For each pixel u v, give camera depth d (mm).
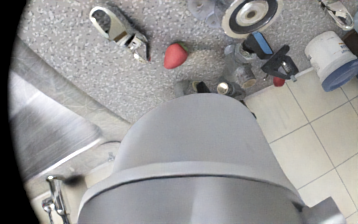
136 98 268
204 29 229
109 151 327
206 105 83
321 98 460
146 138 70
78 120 303
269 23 217
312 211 54
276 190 51
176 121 74
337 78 343
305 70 478
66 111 304
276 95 459
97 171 379
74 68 164
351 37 402
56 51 134
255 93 455
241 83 262
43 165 265
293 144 424
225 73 279
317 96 461
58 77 153
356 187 395
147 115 84
